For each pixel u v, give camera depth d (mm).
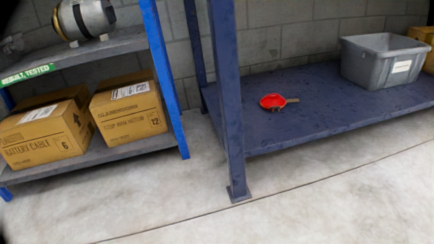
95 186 883
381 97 938
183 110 1330
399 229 607
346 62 1079
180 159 974
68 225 732
